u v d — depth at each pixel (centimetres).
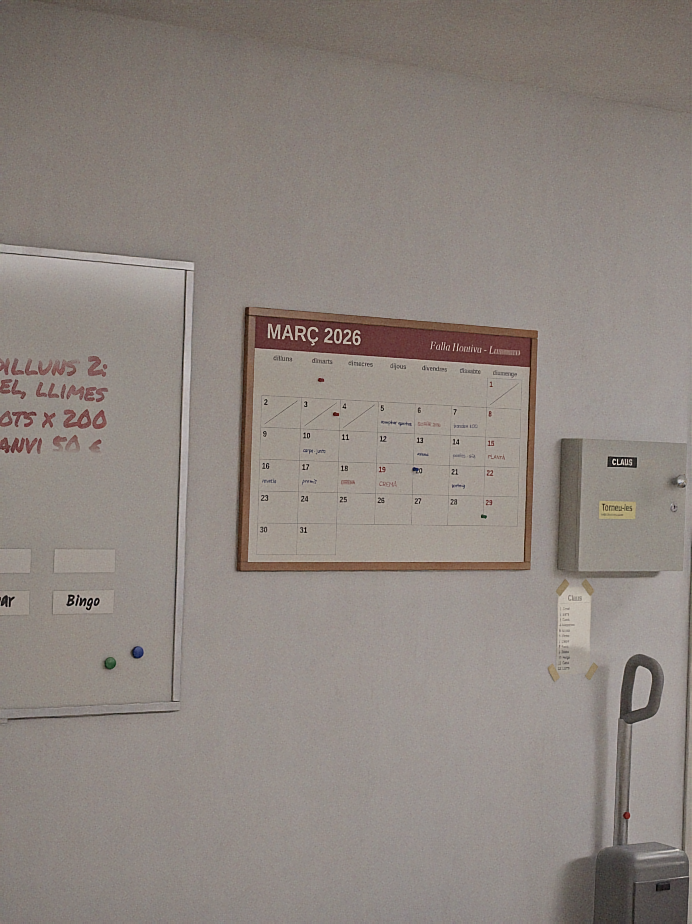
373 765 425.6
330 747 419.4
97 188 387.1
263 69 407.6
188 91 398.0
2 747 377.7
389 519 425.6
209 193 401.0
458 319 436.4
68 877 385.9
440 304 433.6
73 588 384.3
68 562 383.4
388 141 425.3
